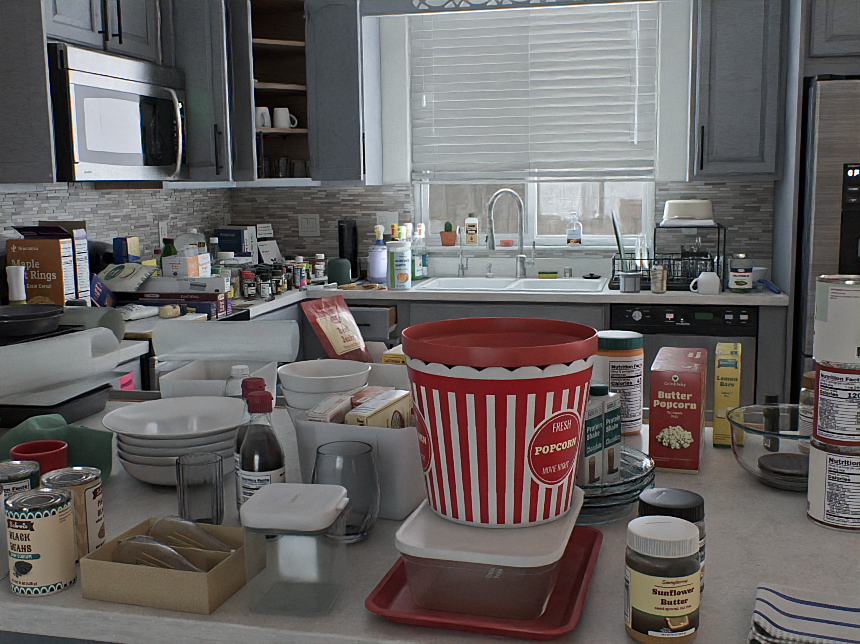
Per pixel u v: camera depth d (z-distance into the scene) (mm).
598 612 1092
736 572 1198
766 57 4115
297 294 4288
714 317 4011
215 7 3594
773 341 3994
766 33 4100
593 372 1844
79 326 2718
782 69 4119
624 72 4584
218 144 3672
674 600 988
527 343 1278
